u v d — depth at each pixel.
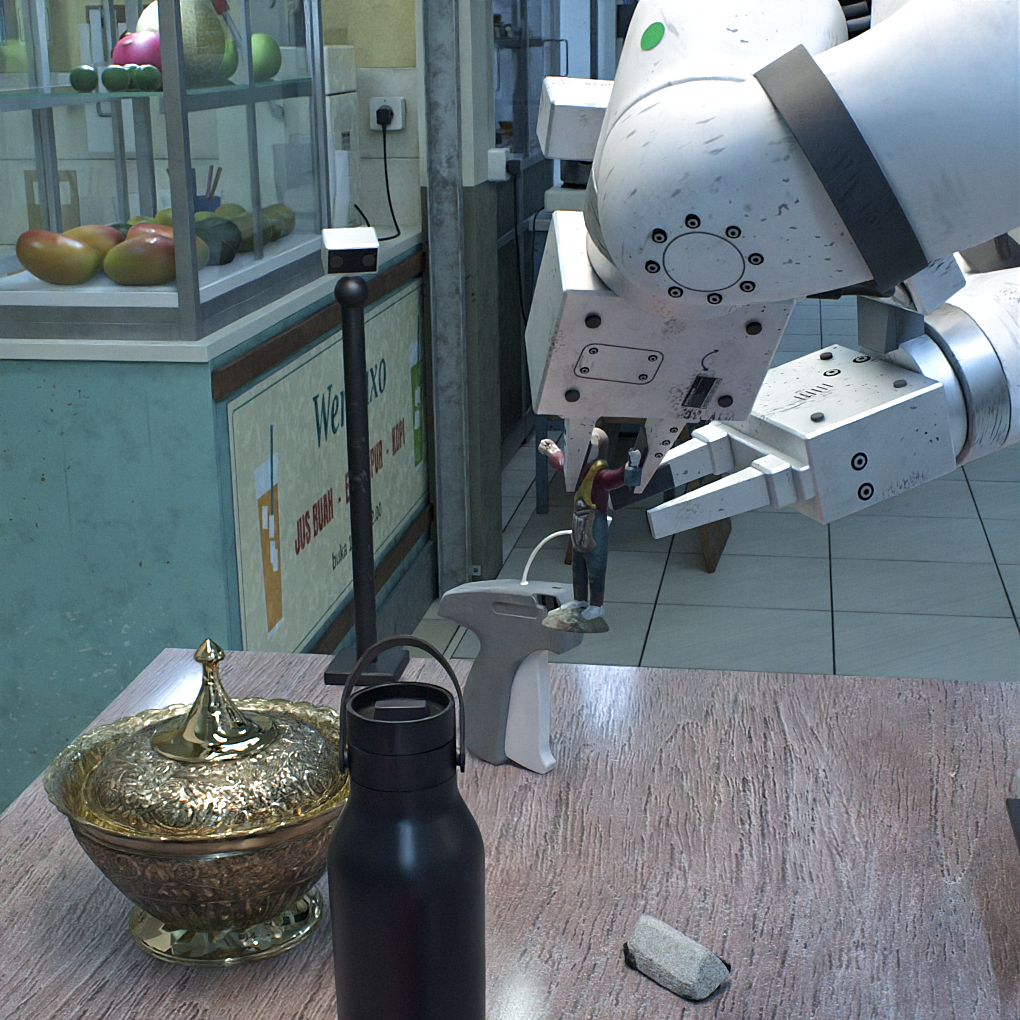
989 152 0.479
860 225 0.497
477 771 1.233
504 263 4.978
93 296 2.452
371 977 0.758
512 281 5.126
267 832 0.923
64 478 2.516
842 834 1.128
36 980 0.969
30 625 2.594
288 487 2.816
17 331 2.486
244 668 1.441
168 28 2.325
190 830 0.938
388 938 0.749
